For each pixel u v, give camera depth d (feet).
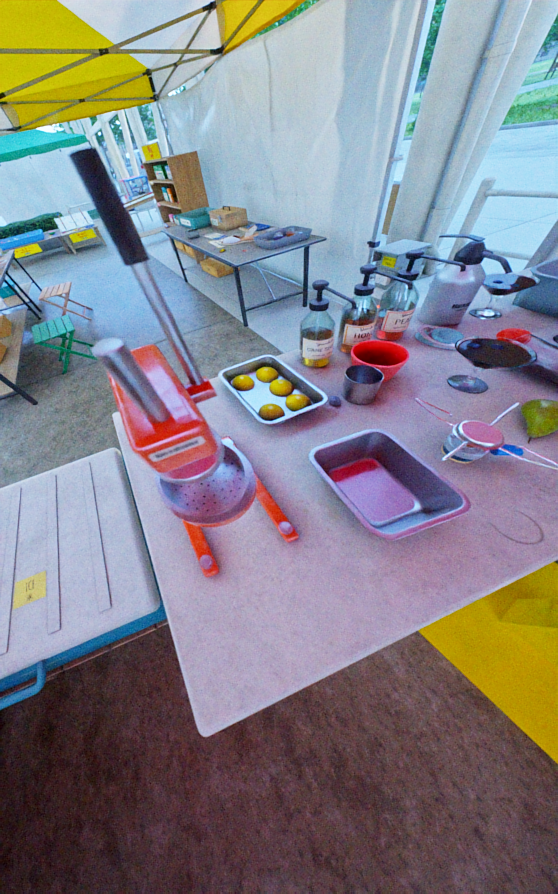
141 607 1.739
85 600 1.820
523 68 5.142
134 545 2.023
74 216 17.786
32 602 1.868
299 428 2.066
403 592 1.286
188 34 7.174
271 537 1.557
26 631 1.753
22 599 1.891
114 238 0.718
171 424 0.837
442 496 1.413
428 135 5.487
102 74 9.341
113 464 2.597
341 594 1.320
